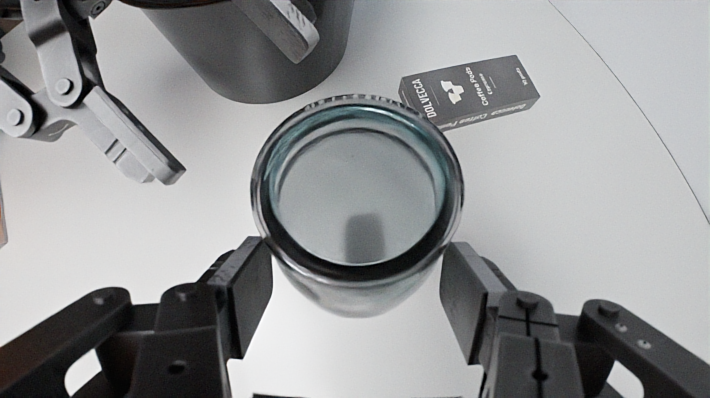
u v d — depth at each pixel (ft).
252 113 1.508
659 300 1.313
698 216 1.441
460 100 1.413
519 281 1.334
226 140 1.469
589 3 1.555
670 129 1.473
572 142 1.522
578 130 1.543
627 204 1.444
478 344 0.255
